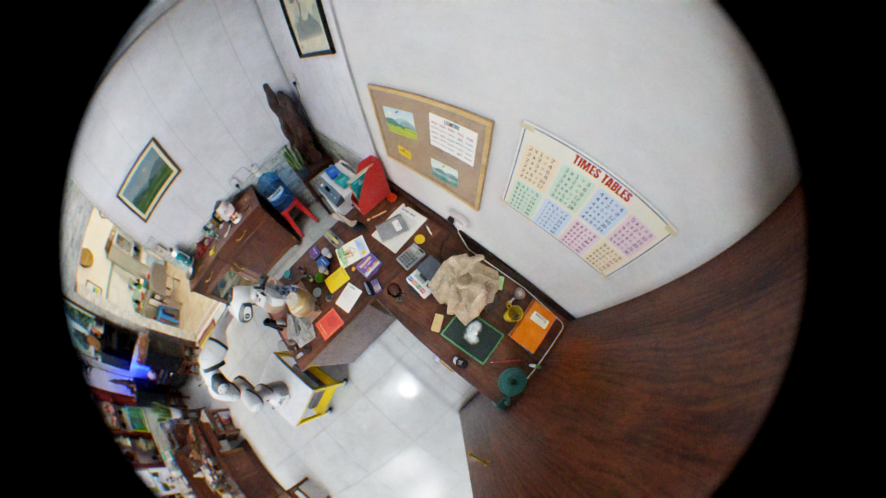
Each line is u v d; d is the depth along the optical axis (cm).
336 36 56.3
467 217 106.0
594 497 11.8
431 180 100.9
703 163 16.3
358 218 136.7
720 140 10.1
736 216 12.2
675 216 28.6
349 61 68.9
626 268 50.9
